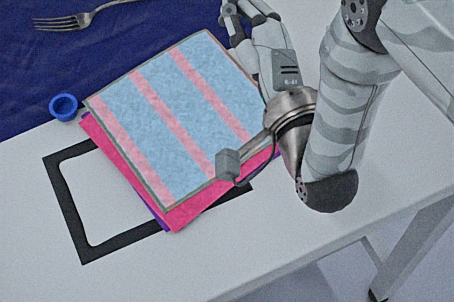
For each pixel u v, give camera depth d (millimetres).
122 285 655
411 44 359
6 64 786
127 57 787
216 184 698
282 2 823
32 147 732
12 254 673
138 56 787
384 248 1405
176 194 691
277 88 597
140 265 664
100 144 725
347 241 698
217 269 660
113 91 756
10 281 659
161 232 681
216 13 816
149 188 696
